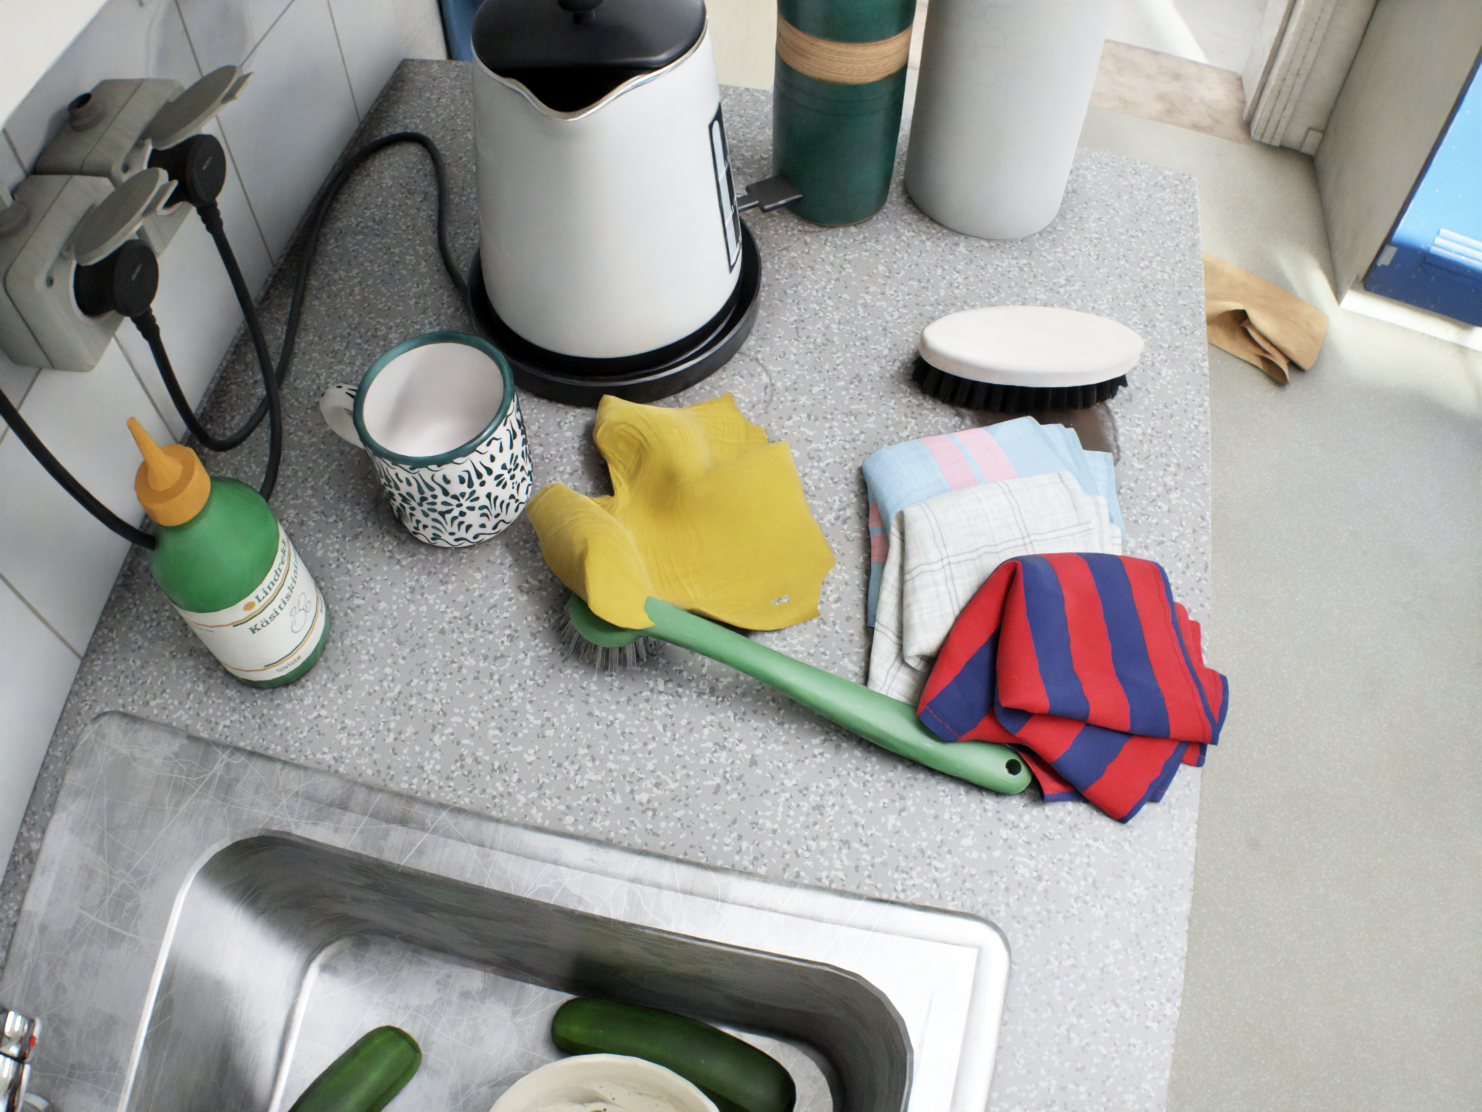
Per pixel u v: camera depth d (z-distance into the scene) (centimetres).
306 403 69.3
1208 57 230.5
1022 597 57.6
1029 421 67.2
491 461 59.5
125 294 46.0
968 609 58.8
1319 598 167.0
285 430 68.4
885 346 71.6
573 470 67.1
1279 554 170.5
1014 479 62.7
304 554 64.4
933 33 65.7
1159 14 237.6
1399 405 185.3
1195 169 211.2
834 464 67.5
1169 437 68.9
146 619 62.3
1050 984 53.8
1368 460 179.5
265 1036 64.5
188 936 55.5
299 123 72.8
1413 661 162.1
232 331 71.4
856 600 63.5
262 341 59.4
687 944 55.3
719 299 67.8
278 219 73.7
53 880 54.5
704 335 68.8
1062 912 55.6
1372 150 181.4
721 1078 63.1
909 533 60.4
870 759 59.3
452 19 90.7
